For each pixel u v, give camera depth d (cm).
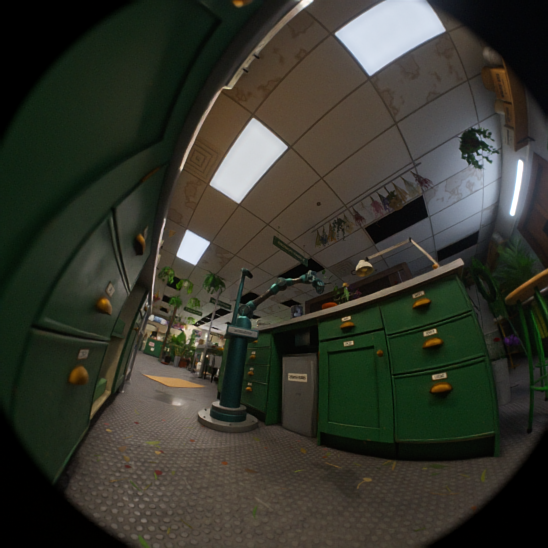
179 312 820.8
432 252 287.1
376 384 64.4
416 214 219.8
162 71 8.7
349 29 51.2
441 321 56.9
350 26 48.2
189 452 44.8
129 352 96.0
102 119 7.2
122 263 32.4
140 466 24.3
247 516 17.3
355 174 189.1
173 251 361.6
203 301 624.4
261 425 99.8
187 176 204.6
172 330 963.4
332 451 58.6
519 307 29.6
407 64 64.0
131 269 41.9
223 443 61.7
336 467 43.1
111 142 10.6
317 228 263.3
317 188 215.6
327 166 186.3
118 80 5.4
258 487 31.0
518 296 28.5
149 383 145.6
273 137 160.5
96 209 14.0
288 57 85.0
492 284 117.9
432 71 58.2
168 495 17.6
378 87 95.3
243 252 350.2
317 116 135.9
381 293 82.0
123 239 27.4
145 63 6.1
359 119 130.2
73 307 15.0
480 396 26.9
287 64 91.3
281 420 102.0
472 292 286.5
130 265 39.4
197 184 217.0
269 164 190.7
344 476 35.7
